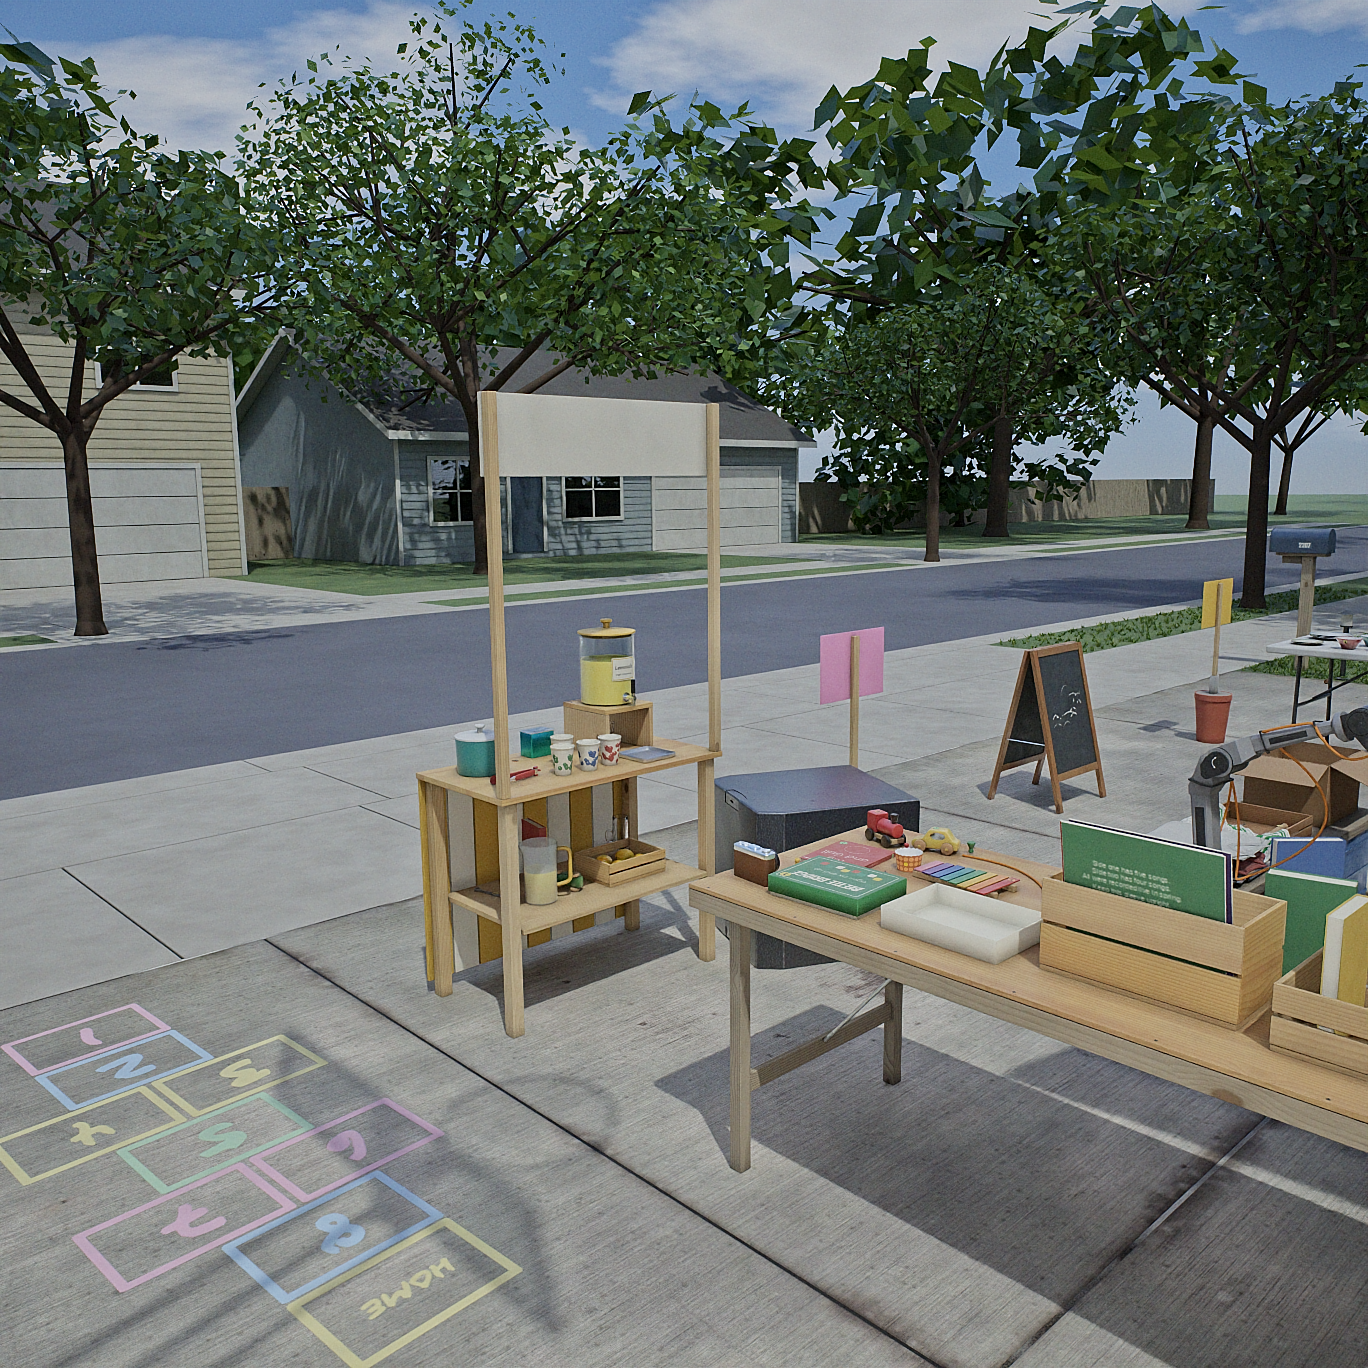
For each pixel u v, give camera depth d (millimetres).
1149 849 2153
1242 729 8146
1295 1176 2915
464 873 4050
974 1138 3099
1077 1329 2397
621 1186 2904
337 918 4739
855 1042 3639
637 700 4222
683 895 4962
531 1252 2657
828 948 2582
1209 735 7708
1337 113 12953
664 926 4615
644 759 3982
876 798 4264
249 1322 2443
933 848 3115
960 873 2884
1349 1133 1827
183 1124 3206
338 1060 3560
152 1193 2895
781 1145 3076
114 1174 2978
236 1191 2900
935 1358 2322
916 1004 3900
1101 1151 3033
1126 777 6860
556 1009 3892
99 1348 2373
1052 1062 3501
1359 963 2031
